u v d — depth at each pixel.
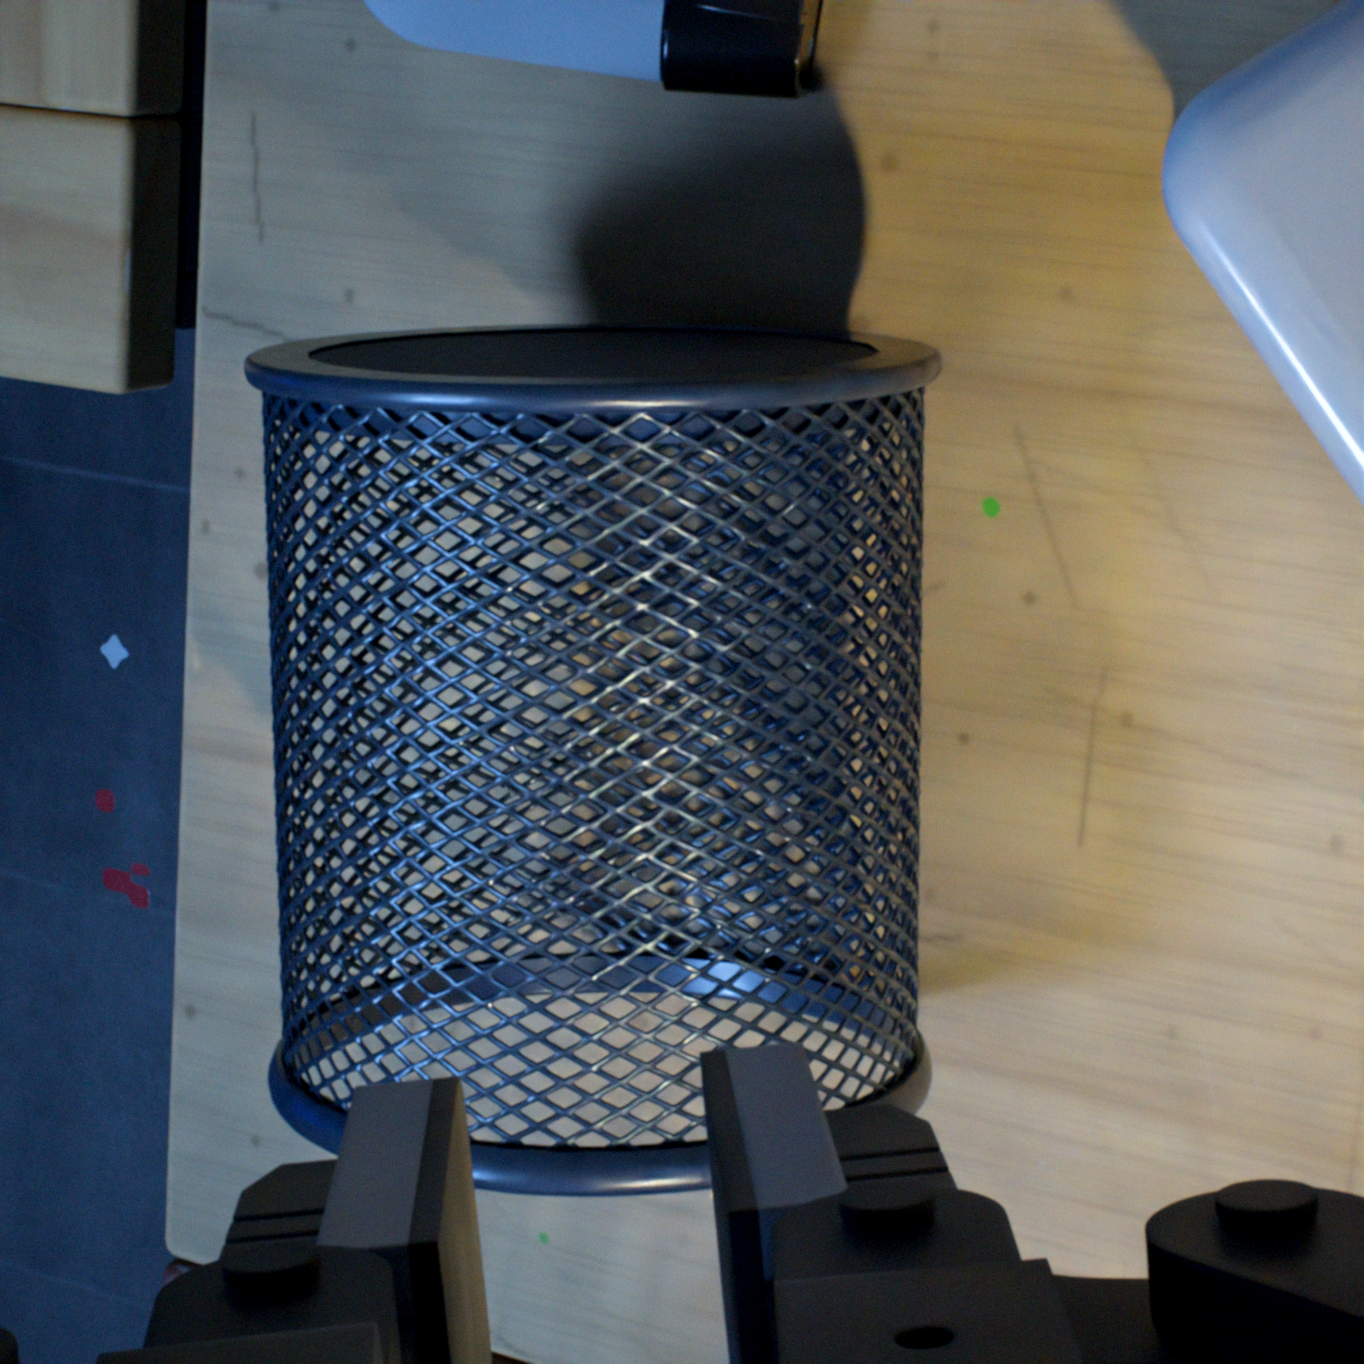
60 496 1.580
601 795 0.462
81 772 1.607
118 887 1.610
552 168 0.446
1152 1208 0.433
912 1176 0.179
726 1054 0.195
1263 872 0.416
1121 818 0.424
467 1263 0.186
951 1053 0.443
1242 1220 0.148
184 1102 0.509
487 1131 0.482
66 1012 1.641
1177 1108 0.428
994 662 0.428
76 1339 1.681
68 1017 1.641
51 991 1.644
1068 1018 0.433
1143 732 0.420
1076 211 0.411
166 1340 0.149
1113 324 0.412
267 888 0.493
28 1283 1.689
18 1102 1.669
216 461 0.483
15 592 1.605
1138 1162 0.432
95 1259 1.664
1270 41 0.395
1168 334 0.408
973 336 0.421
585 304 0.448
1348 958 0.413
